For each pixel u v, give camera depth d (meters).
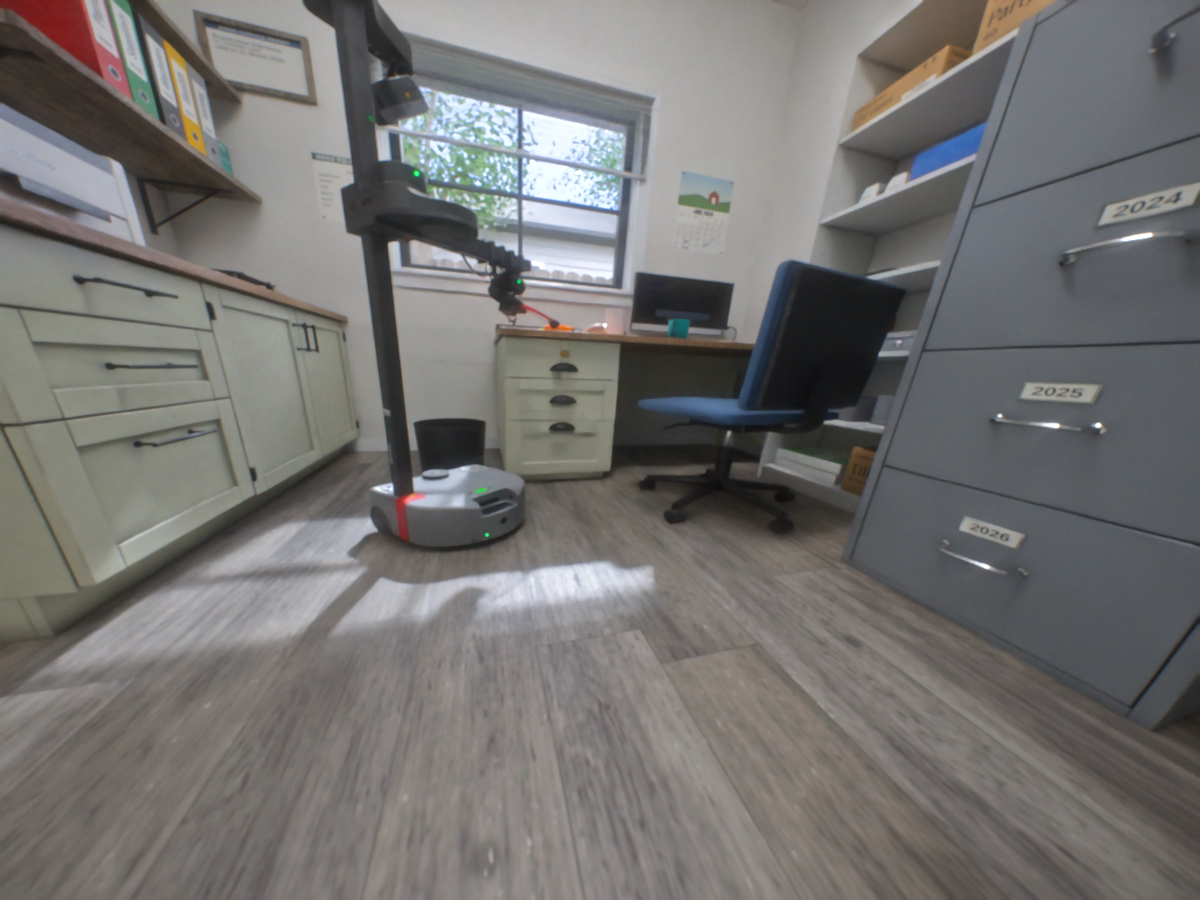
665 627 0.663
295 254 1.533
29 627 0.575
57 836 0.347
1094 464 0.536
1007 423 0.591
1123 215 0.503
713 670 0.571
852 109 1.223
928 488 0.738
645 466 1.771
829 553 0.967
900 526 0.791
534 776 0.414
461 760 0.428
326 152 1.455
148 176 1.251
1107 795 0.418
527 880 0.330
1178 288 0.467
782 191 1.874
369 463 1.637
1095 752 0.466
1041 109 0.574
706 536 1.039
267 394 1.074
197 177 1.244
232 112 1.351
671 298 1.827
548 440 1.403
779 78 1.803
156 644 0.580
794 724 0.488
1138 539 0.501
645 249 1.886
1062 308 0.560
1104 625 0.532
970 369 0.668
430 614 0.673
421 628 0.637
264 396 1.059
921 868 0.349
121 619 0.631
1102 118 0.519
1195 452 0.459
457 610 0.687
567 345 1.296
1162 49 0.472
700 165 1.838
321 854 0.342
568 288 1.836
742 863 0.347
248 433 0.969
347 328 1.668
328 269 1.579
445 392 1.871
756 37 1.719
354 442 1.823
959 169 0.950
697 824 0.376
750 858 0.351
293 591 0.724
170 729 0.450
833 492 1.300
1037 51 0.576
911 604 0.760
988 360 0.644
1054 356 0.570
